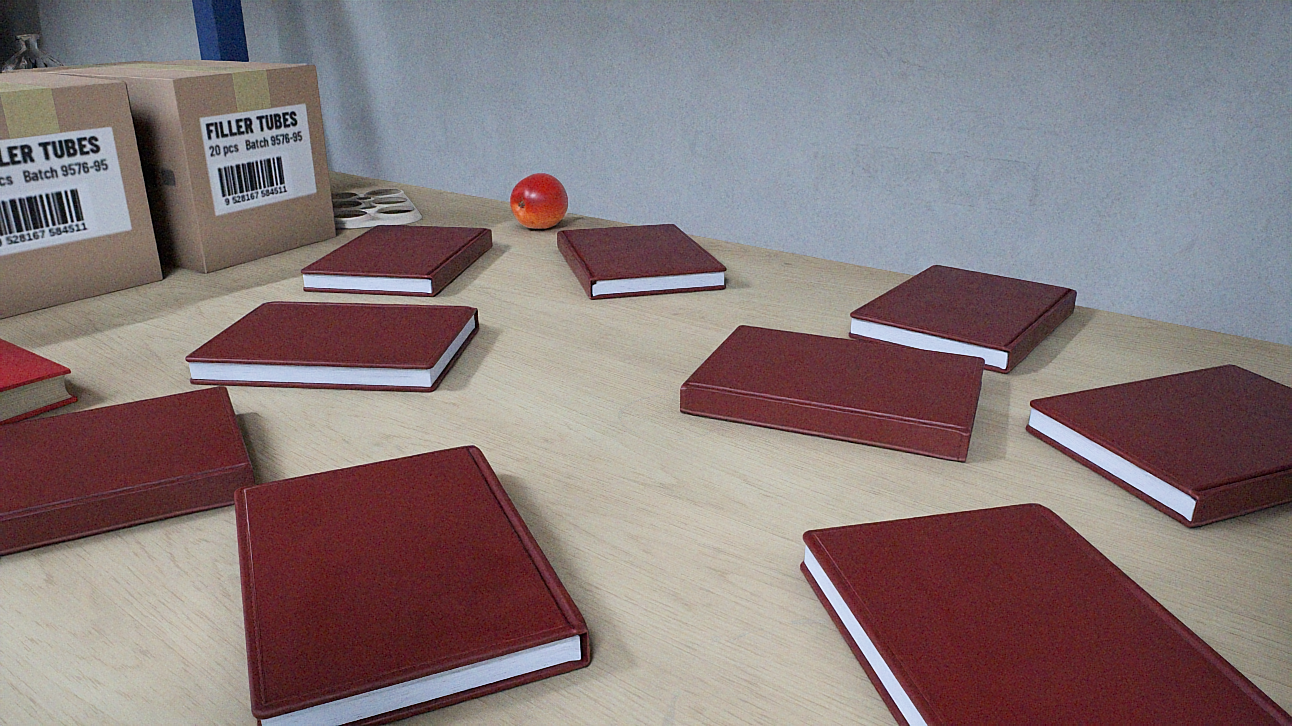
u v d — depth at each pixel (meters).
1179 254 0.996
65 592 0.511
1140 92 0.971
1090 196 1.033
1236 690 0.402
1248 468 0.590
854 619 0.466
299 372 0.771
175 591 0.513
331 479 0.579
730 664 0.459
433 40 1.583
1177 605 0.500
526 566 0.493
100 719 0.421
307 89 1.156
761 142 1.264
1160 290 1.018
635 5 1.318
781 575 0.528
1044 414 0.680
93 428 0.647
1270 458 0.603
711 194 1.338
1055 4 0.995
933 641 0.435
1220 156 0.945
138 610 0.496
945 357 0.770
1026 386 0.777
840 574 0.486
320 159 1.195
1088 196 1.034
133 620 0.488
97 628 0.482
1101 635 0.438
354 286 1.012
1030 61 1.028
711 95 1.288
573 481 0.629
